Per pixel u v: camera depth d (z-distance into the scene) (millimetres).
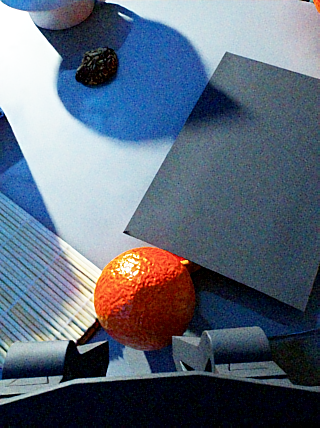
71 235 401
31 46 512
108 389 89
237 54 481
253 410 90
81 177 427
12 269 383
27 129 459
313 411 91
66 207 414
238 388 91
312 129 414
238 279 344
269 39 487
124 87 473
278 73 452
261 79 449
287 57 473
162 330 282
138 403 89
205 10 515
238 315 357
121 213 406
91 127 453
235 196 381
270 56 476
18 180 432
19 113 469
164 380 90
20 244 391
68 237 400
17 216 403
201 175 394
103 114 459
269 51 479
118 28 514
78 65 493
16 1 462
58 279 374
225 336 134
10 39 520
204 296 366
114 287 286
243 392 91
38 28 525
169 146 435
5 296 373
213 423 90
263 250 355
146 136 442
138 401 89
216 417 90
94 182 424
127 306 278
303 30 488
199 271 376
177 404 90
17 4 463
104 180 424
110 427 89
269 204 376
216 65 476
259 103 433
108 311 287
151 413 89
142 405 89
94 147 442
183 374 91
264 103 433
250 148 406
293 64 468
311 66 465
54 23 510
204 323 356
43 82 486
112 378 91
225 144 410
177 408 90
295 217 369
